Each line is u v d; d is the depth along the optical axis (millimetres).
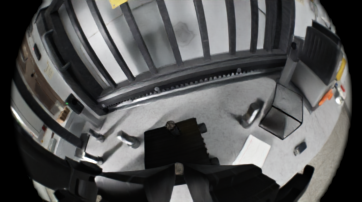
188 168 67
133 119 294
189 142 170
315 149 72
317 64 84
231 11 148
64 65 159
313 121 114
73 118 310
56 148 168
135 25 164
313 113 125
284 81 210
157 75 254
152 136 195
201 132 192
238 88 272
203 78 242
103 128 301
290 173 87
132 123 284
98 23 134
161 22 328
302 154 93
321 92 86
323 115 94
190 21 334
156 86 251
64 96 358
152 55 436
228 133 198
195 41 403
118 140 253
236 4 261
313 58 92
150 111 299
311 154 75
